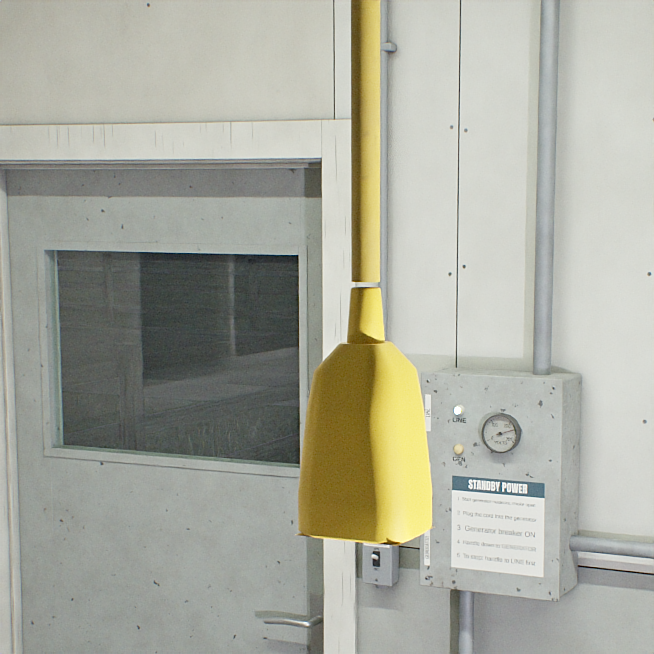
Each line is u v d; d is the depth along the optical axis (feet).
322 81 10.395
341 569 10.793
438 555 9.986
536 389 9.532
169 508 11.855
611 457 9.857
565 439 9.615
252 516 11.535
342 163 10.362
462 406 9.755
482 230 10.034
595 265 9.732
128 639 12.193
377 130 1.374
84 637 12.381
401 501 1.375
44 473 12.335
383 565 10.515
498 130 9.895
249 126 10.635
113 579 12.179
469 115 9.967
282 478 11.375
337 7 10.274
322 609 11.353
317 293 11.036
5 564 12.432
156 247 11.567
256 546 11.555
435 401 9.846
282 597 11.515
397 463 1.372
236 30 10.629
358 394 1.370
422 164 10.157
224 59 10.701
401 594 10.662
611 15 9.481
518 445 9.636
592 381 9.844
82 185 11.796
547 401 9.511
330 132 10.370
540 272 9.655
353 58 1.364
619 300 9.695
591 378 9.844
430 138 10.107
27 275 12.140
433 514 9.962
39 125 11.402
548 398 9.506
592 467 9.923
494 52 9.838
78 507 12.234
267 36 10.531
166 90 10.939
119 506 12.059
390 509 1.372
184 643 11.963
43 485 12.356
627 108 9.512
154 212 11.547
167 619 12.003
